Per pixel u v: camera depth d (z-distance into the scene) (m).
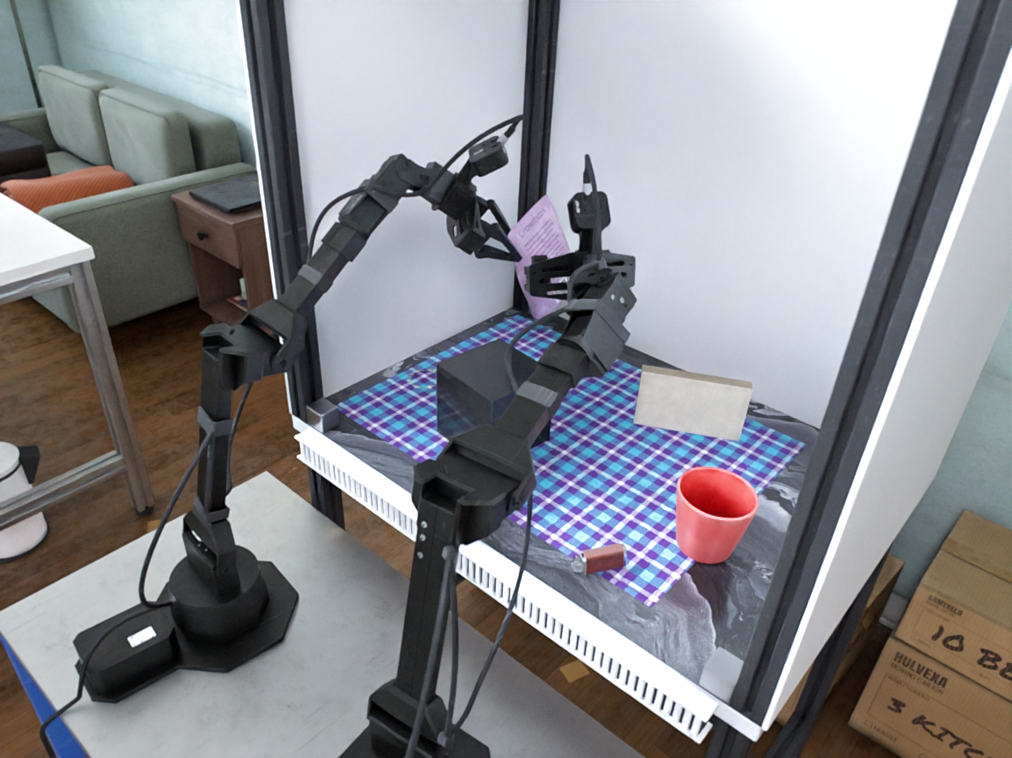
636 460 1.238
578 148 1.442
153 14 3.268
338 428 1.276
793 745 1.505
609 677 0.951
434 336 1.507
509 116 1.422
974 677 1.533
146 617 1.079
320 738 1.000
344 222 1.020
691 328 1.433
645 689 0.919
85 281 1.874
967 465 1.765
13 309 3.244
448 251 1.441
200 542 1.085
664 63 1.265
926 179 0.542
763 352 1.354
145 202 2.785
